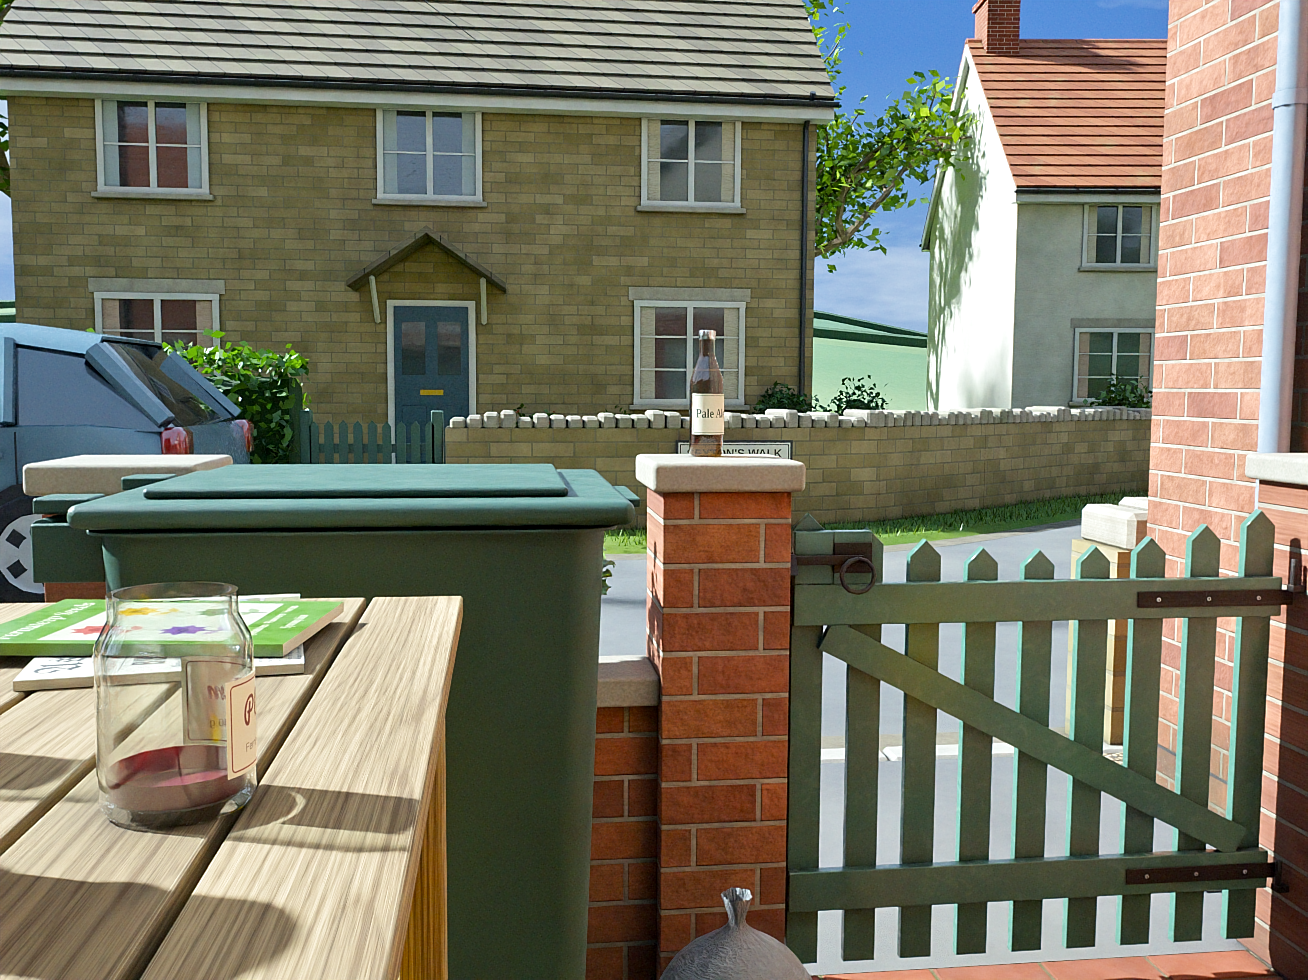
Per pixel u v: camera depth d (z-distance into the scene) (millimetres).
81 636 874
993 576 2167
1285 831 2261
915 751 2178
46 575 1266
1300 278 2658
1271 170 2629
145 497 1272
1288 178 2595
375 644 932
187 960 419
